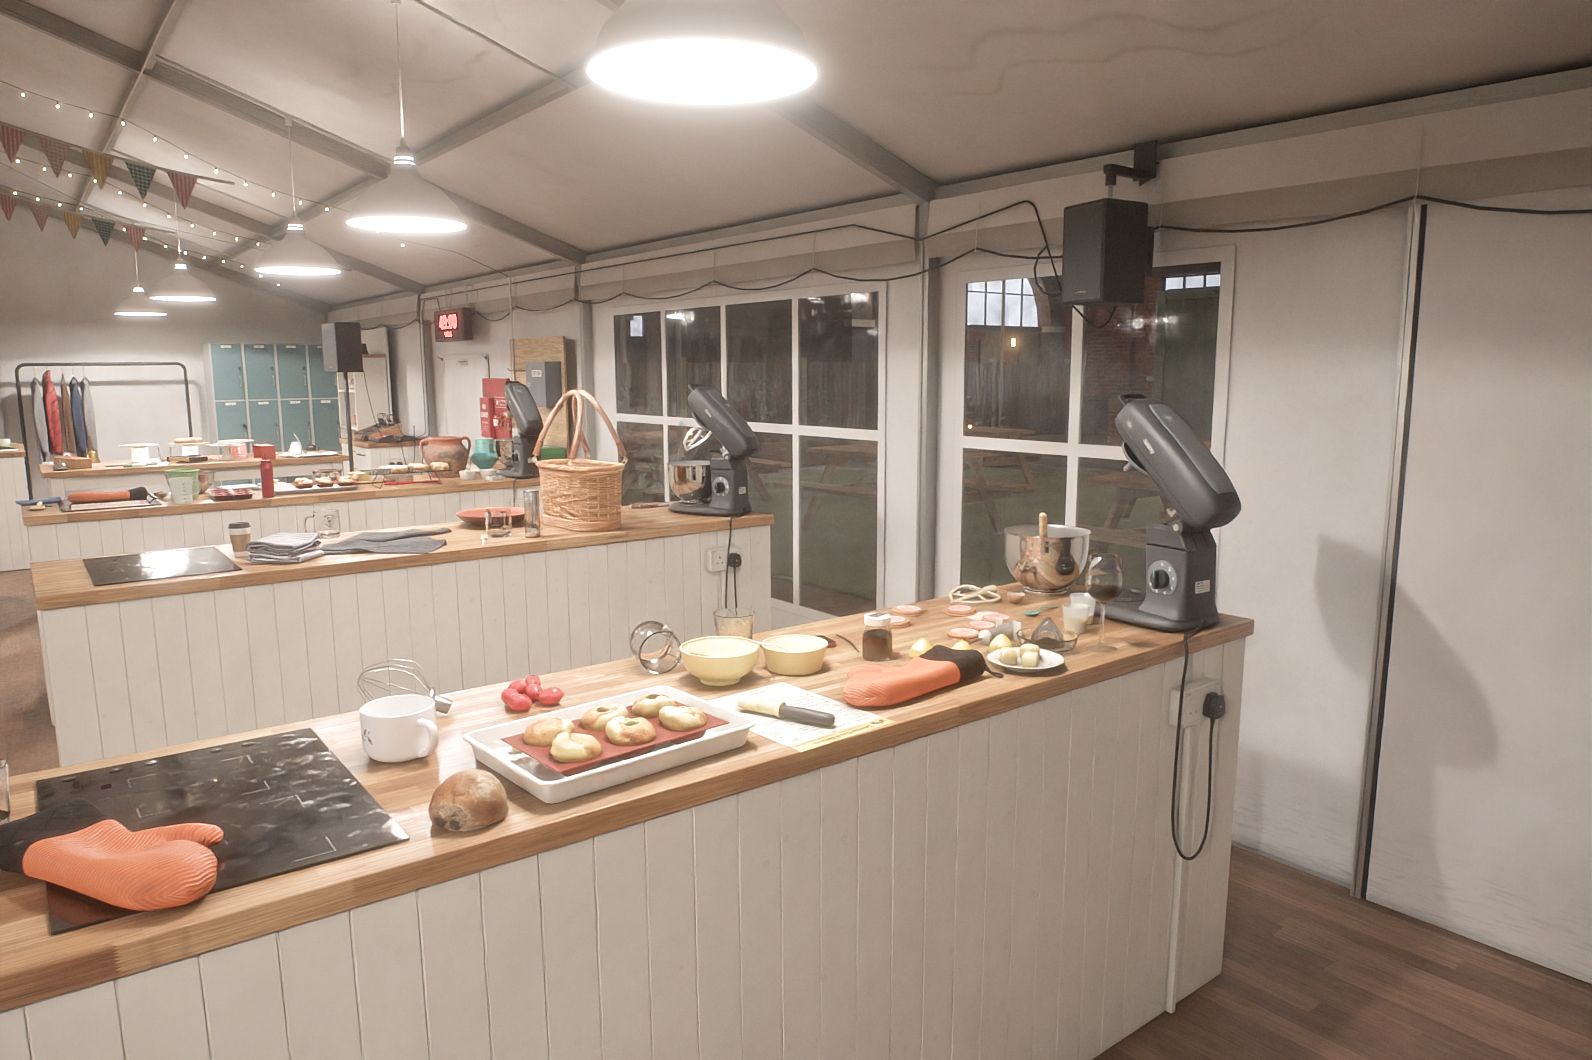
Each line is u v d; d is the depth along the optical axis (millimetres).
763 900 1611
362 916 1226
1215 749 2413
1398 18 2375
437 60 4037
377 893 1222
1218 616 2360
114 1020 1075
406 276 8506
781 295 4872
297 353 10499
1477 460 2581
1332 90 2731
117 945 1058
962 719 1829
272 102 5051
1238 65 2722
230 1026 1148
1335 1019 2385
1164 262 3285
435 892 1279
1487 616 2599
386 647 3323
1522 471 2509
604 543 3746
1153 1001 2385
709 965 1561
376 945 1241
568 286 6460
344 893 1198
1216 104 2948
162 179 7286
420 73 4207
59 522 4324
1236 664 2424
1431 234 2615
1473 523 2603
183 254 10199
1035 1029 2107
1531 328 2461
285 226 7521
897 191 4184
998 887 1971
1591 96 2311
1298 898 2940
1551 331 2432
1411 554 2733
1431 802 2746
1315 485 2981
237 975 1146
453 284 8134
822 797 1661
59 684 2783
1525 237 2451
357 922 1223
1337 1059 2244
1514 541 2538
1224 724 2424
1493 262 2510
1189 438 2310
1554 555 2476
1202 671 2333
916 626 2377
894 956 1814
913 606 2515
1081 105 3142
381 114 4815
